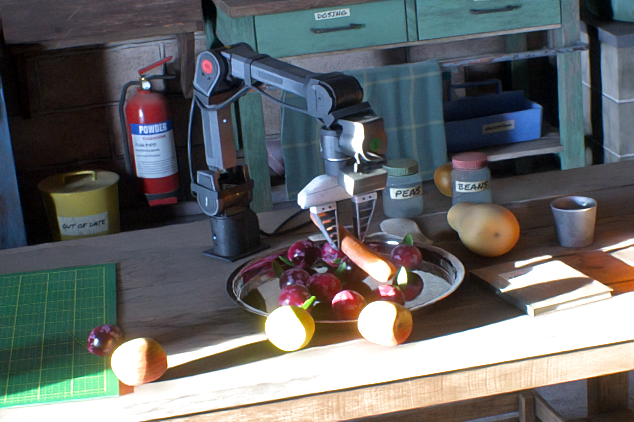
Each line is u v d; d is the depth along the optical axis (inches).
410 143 195.95
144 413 96.21
